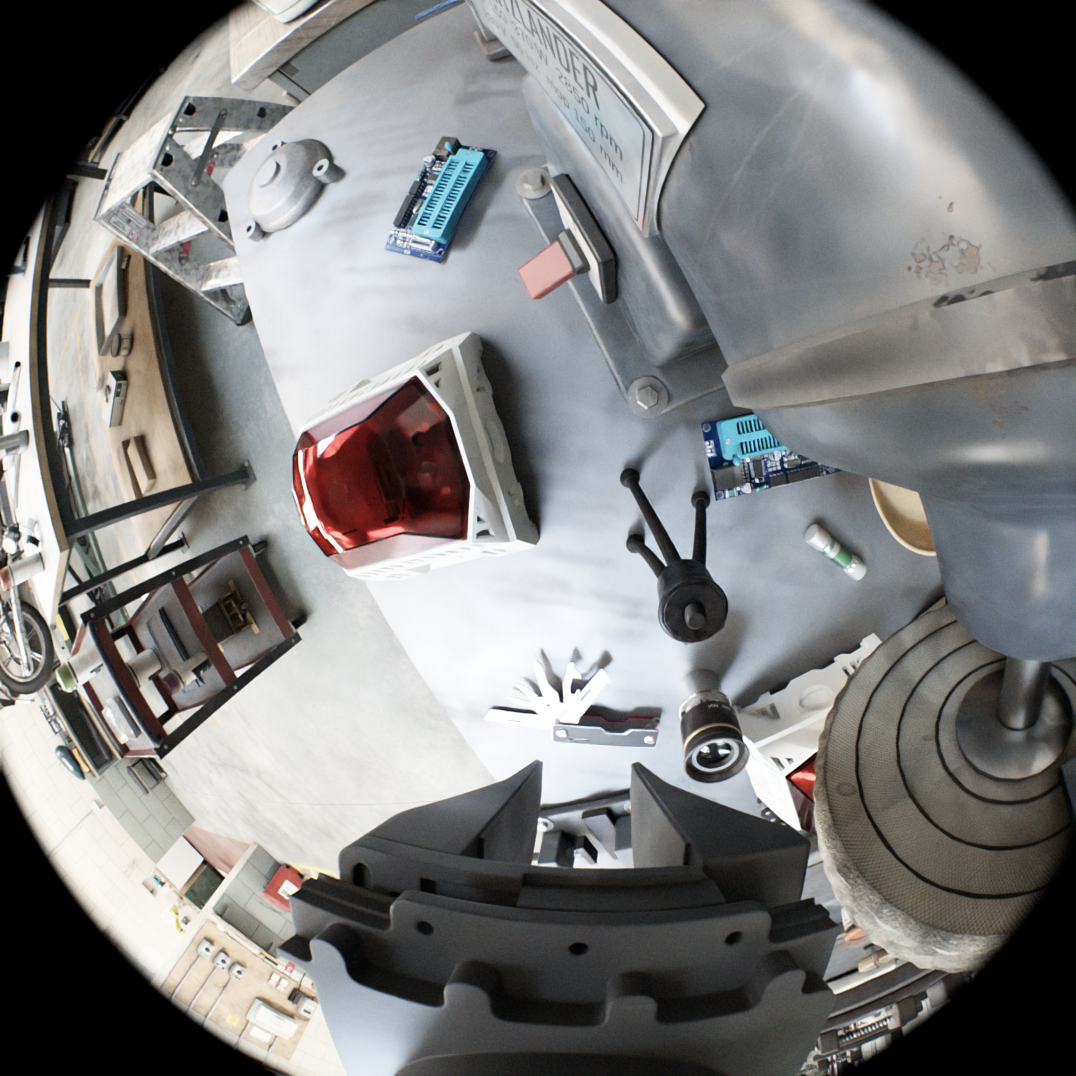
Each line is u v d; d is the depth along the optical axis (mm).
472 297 230
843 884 69
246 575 1262
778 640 263
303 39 172
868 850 69
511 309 230
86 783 1675
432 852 52
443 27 159
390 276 231
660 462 243
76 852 1051
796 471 225
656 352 168
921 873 53
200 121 342
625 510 254
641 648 278
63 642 1220
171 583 883
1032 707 55
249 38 143
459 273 226
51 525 488
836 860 74
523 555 271
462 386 199
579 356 233
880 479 52
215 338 1187
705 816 70
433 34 162
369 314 240
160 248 589
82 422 1472
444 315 235
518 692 302
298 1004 1466
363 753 1631
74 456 1574
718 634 267
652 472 245
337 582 1376
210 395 1256
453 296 231
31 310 355
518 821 87
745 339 53
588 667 287
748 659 270
